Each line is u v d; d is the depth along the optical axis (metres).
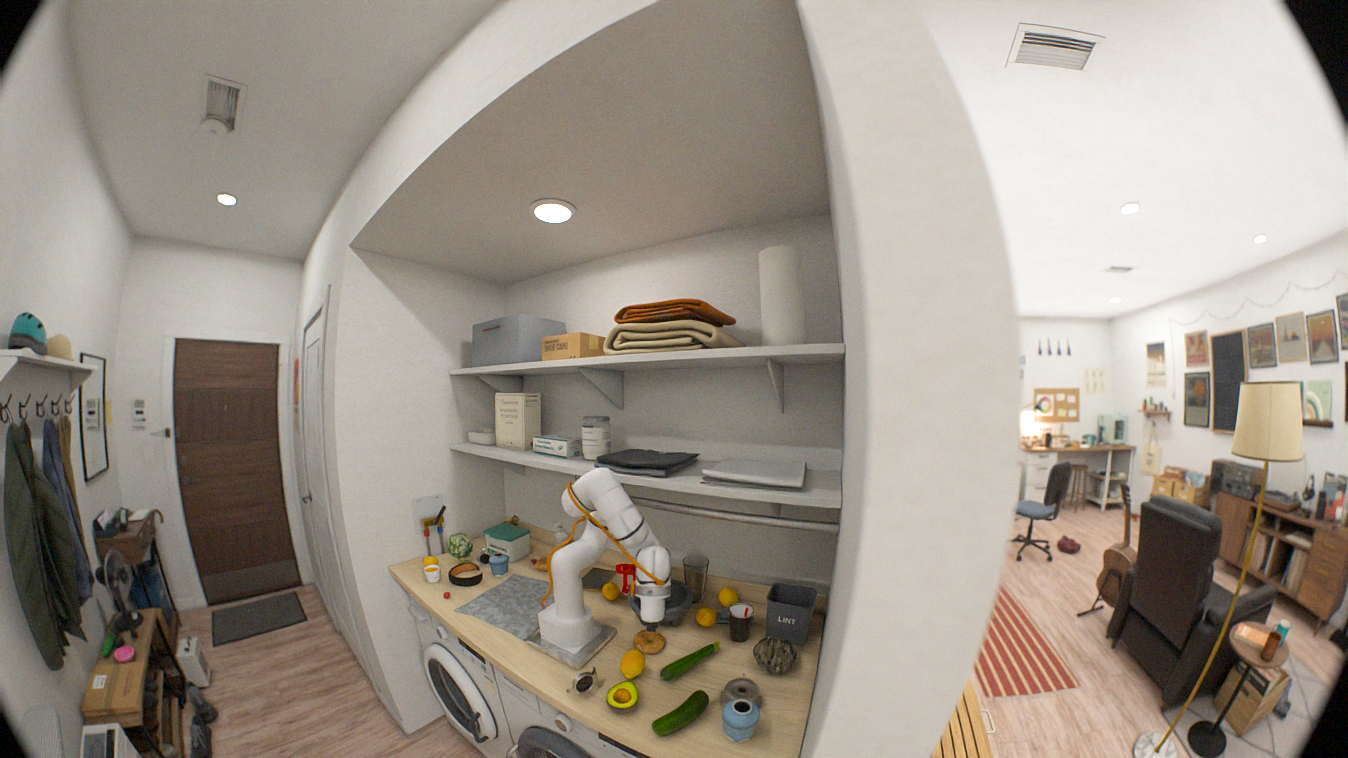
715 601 1.056
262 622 1.214
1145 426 2.000
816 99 0.499
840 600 0.374
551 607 0.868
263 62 0.406
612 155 0.713
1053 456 2.866
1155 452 1.766
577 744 0.657
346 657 1.289
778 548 1.020
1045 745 0.539
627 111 0.569
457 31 0.637
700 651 0.772
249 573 1.423
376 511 1.080
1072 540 2.035
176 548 0.925
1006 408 0.184
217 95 0.385
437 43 0.659
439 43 0.661
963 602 0.190
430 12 0.540
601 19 0.374
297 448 1.747
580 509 0.751
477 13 0.593
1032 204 1.226
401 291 1.187
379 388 1.122
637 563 0.678
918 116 0.202
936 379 0.210
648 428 1.252
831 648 0.375
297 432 1.698
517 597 1.029
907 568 0.215
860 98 0.224
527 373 1.399
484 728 0.819
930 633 0.199
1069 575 1.640
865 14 0.207
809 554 0.973
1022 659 1.110
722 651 0.801
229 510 1.382
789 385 1.016
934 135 0.197
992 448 0.189
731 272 1.103
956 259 0.200
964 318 0.199
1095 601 1.123
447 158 0.644
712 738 0.515
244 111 0.530
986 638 1.409
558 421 1.469
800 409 1.000
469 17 0.600
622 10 0.355
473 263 1.323
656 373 1.237
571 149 0.680
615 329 0.999
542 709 0.707
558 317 1.475
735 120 0.590
